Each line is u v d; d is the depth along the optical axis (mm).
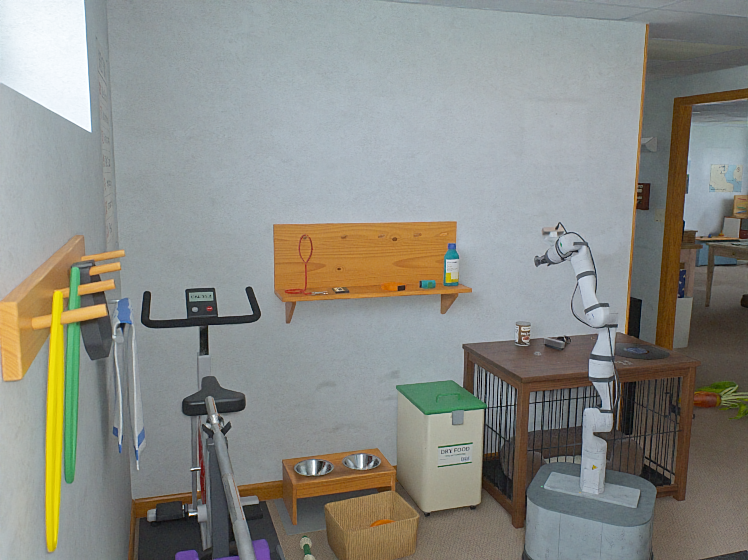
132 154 2856
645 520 2498
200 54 2876
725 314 7568
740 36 3827
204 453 2478
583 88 3447
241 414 3172
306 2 2974
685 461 3250
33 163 908
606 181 3572
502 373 3095
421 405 3059
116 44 2774
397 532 2746
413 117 3201
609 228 3623
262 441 3224
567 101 3431
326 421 3306
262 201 3049
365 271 3227
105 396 1896
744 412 4373
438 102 3227
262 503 3219
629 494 2676
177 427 3092
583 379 3012
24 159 846
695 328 6884
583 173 3523
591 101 3472
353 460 3276
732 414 4457
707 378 5227
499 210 3411
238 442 3189
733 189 11791
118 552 2134
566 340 3526
